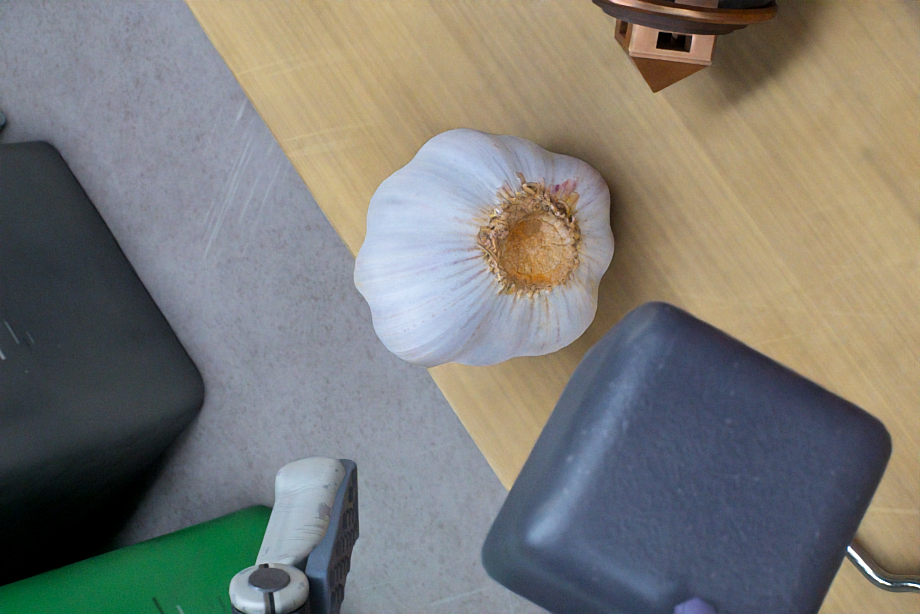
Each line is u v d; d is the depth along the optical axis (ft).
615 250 1.346
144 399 5.854
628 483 0.434
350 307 5.589
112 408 5.738
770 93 1.237
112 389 5.781
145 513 6.439
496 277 1.232
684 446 0.438
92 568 5.359
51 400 5.589
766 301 1.273
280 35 1.517
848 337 1.238
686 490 0.436
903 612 1.255
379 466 5.651
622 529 0.432
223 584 5.636
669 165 1.301
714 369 0.444
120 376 5.838
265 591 0.844
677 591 0.430
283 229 5.705
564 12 1.331
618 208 1.337
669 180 1.304
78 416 5.624
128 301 6.075
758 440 0.441
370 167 1.484
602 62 1.319
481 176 1.243
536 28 1.350
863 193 1.209
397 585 5.709
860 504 0.444
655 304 0.450
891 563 1.253
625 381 0.441
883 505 1.247
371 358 5.577
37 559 6.508
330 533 0.899
